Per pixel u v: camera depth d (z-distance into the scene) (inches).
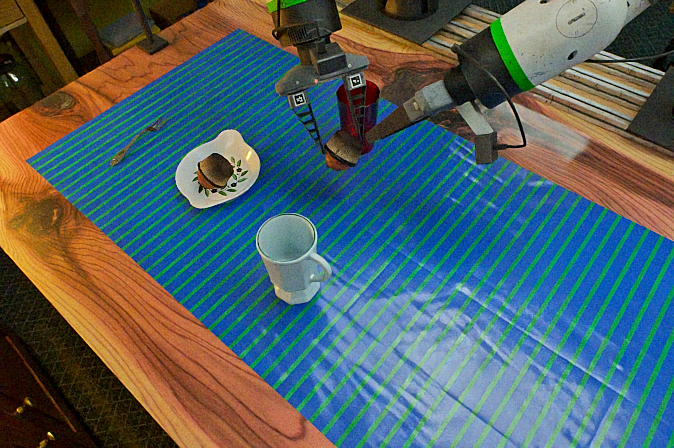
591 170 35.59
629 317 28.52
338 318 29.37
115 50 74.54
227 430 25.79
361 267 31.47
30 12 59.06
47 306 64.48
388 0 45.89
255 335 28.96
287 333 28.94
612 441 24.55
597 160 36.15
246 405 26.53
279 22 26.69
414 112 26.28
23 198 36.60
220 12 51.40
